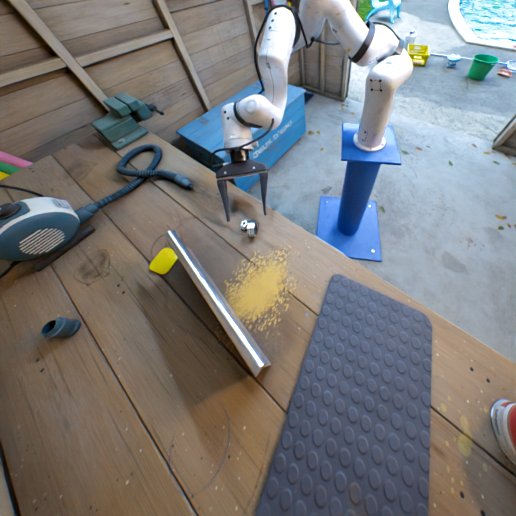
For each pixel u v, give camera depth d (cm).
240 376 35.9
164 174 64.6
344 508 27.1
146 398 34.4
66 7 88.7
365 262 125.7
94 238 53.4
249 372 36.3
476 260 124.8
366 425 31.6
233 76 174.4
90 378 36.2
